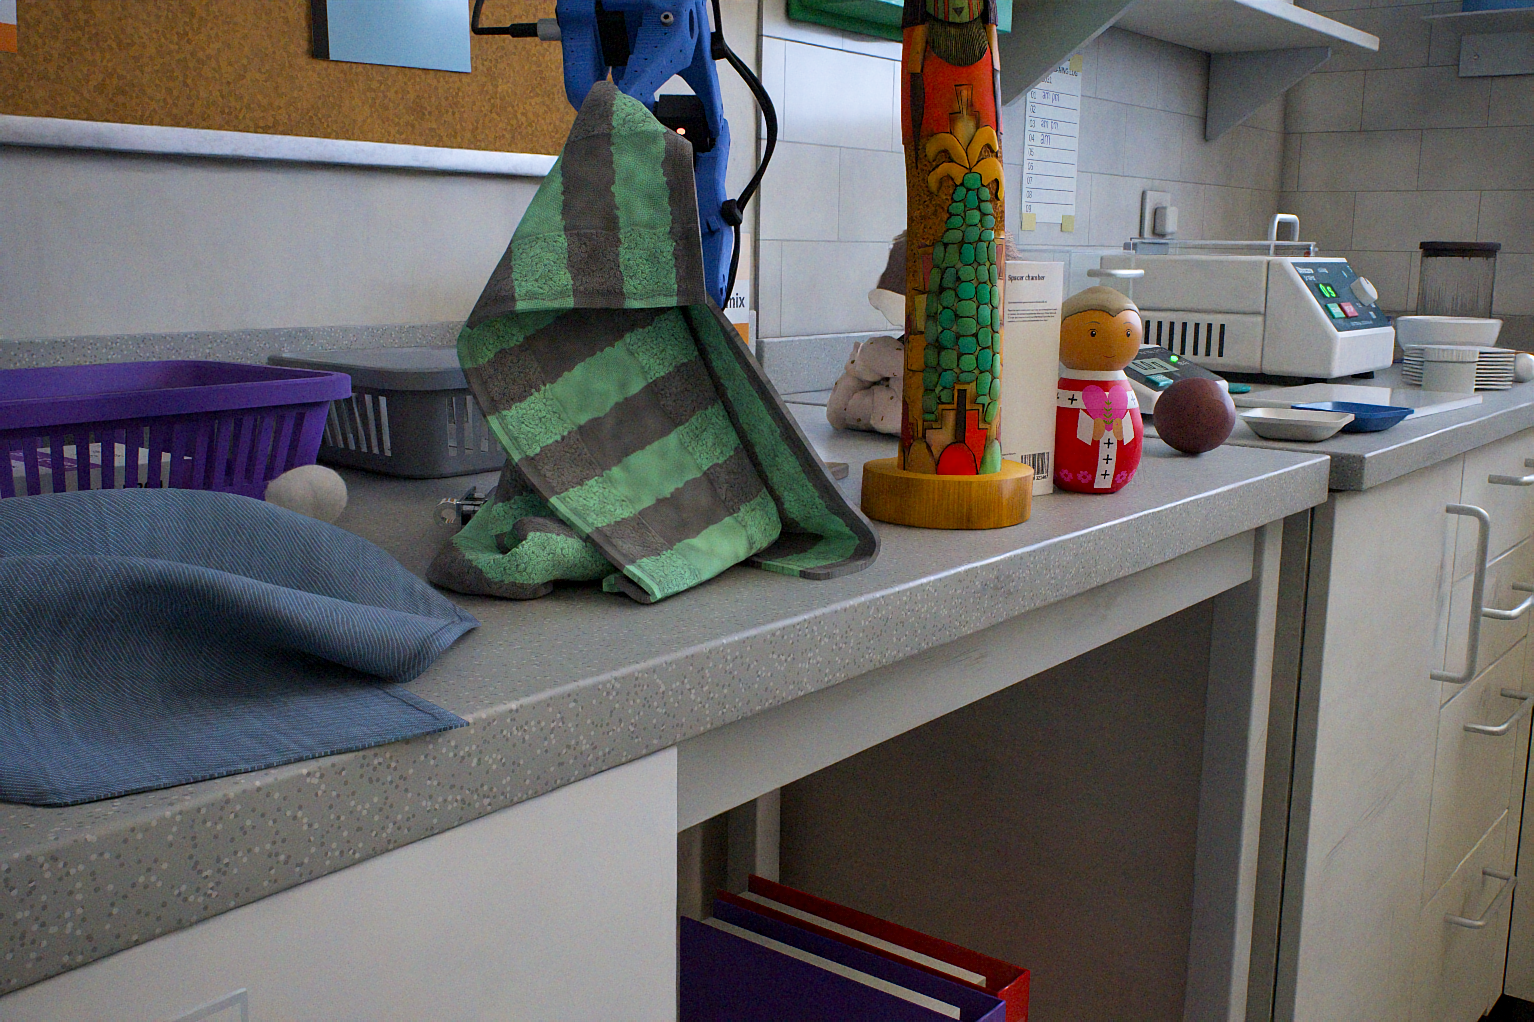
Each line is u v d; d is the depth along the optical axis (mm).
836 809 1571
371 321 1182
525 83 1262
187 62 1025
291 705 509
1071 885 1410
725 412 735
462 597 673
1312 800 1261
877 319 1722
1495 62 2423
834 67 1602
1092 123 2077
